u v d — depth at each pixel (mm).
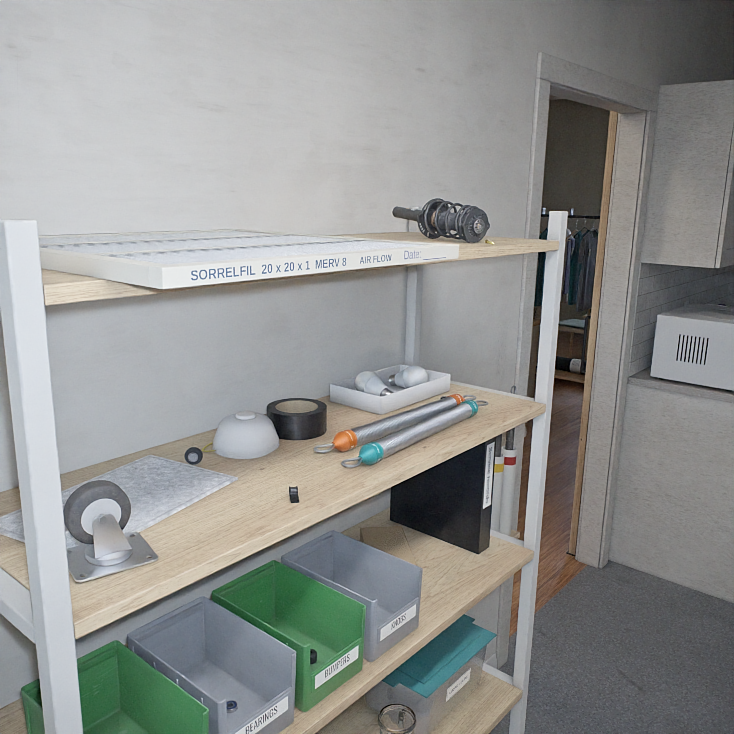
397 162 1673
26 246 641
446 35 1737
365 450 1180
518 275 2225
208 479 1112
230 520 983
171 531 949
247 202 1348
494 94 1947
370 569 1408
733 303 4427
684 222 2896
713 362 2936
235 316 1371
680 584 3162
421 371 1603
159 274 644
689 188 2862
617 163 2919
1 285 650
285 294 1464
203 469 1152
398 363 1810
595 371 3140
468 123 1873
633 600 3032
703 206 2839
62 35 1034
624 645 2726
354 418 1439
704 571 3083
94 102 1087
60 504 709
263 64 1323
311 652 1243
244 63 1289
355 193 1578
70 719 759
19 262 639
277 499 1053
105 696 1093
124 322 1189
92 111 1087
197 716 969
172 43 1172
